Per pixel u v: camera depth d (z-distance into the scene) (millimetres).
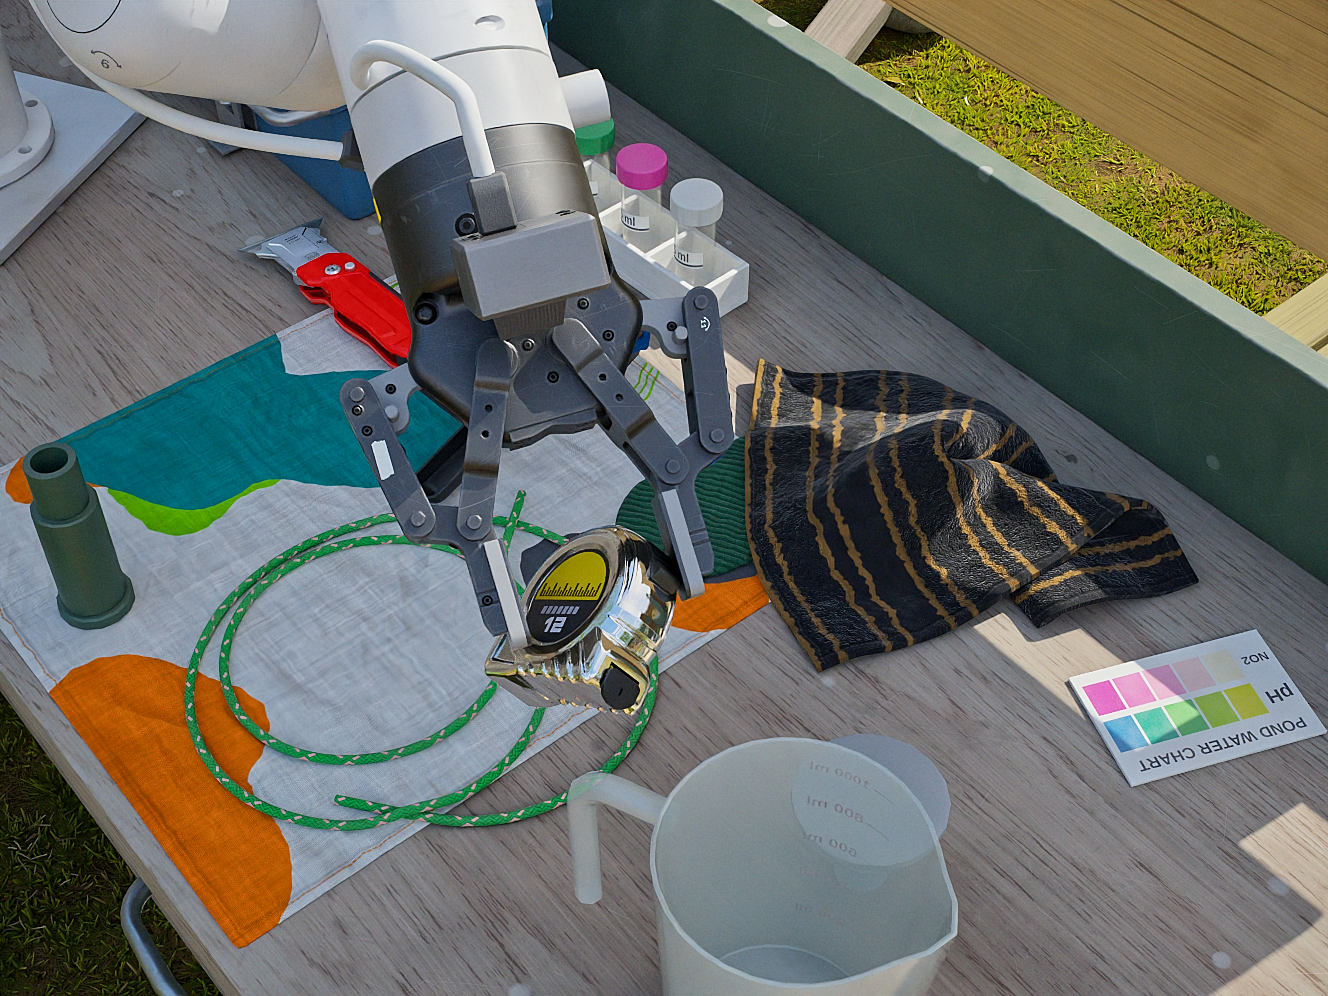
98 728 919
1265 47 866
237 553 1002
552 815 886
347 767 904
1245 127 898
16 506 1025
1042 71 987
